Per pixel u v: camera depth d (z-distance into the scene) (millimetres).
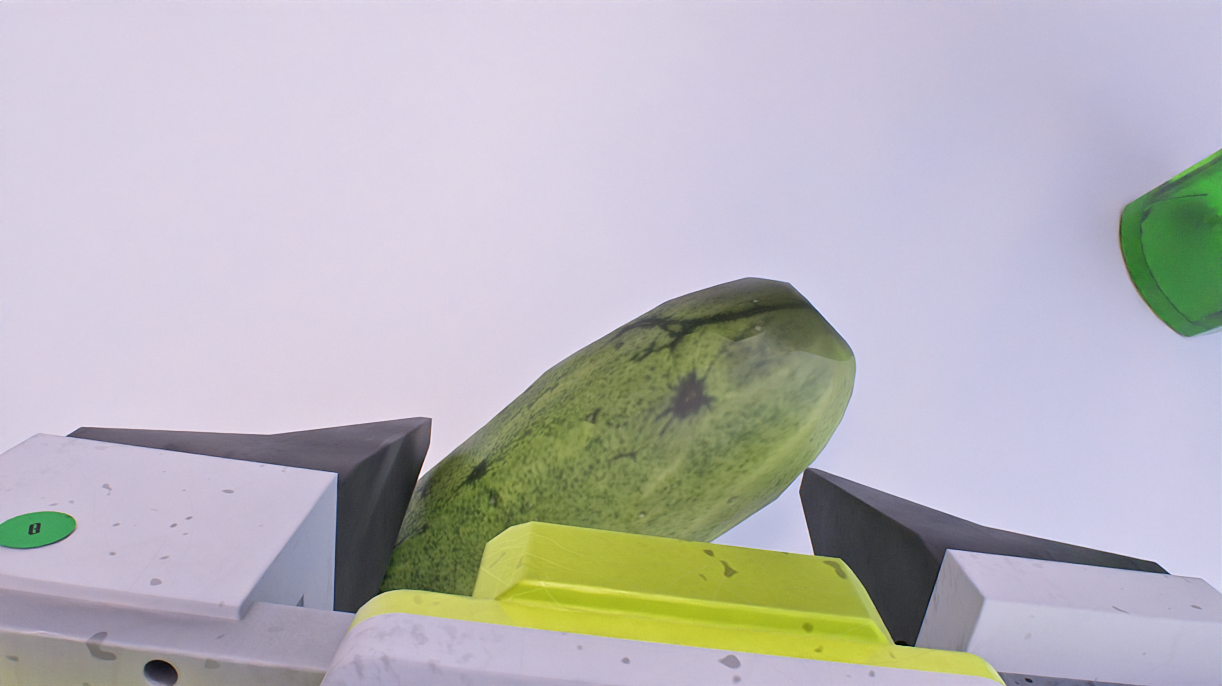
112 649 64
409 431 136
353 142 240
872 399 249
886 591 115
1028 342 267
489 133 250
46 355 207
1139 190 295
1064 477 255
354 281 229
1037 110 296
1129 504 257
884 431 247
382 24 254
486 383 228
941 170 280
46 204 218
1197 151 307
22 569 68
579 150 254
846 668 58
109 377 209
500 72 257
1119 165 297
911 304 262
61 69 229
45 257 214
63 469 85
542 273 240
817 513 150
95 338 211
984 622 90
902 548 112
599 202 250
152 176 226
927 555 104
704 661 56
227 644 66
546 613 59
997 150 287
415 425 144
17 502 78
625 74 266
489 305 234
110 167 224
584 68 263
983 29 303
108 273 216
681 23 276
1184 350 279
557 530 67
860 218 267
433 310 231
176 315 216
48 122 224
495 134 250
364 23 252
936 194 276
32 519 75
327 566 96
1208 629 91
